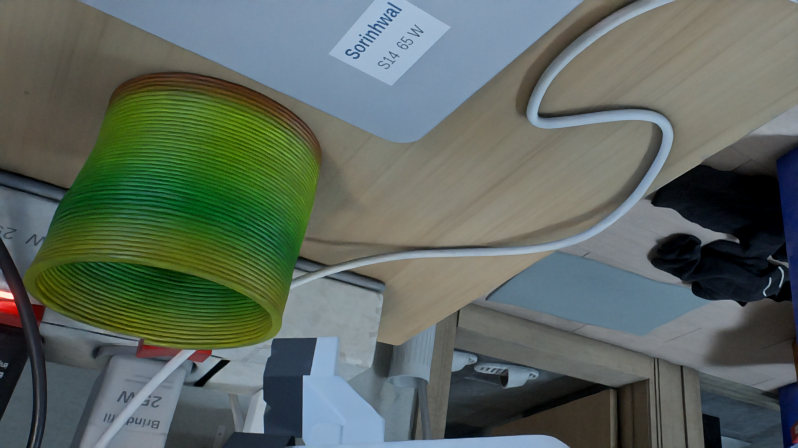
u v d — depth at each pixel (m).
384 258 0.306
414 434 1.846
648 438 2.418
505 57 0.186
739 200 1.597
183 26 0.175
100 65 0.210
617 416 2.564
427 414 1.764
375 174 0.261
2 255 0.236
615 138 0.244
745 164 1.527
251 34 0.177
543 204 0.281
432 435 1.879
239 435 0.122
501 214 0.287
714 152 0.252
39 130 0.236
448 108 0.203
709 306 2.186
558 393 2.976
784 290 2.002
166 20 0.173
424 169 0.259
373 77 0.191
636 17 0.197
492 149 0.249
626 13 0.191
